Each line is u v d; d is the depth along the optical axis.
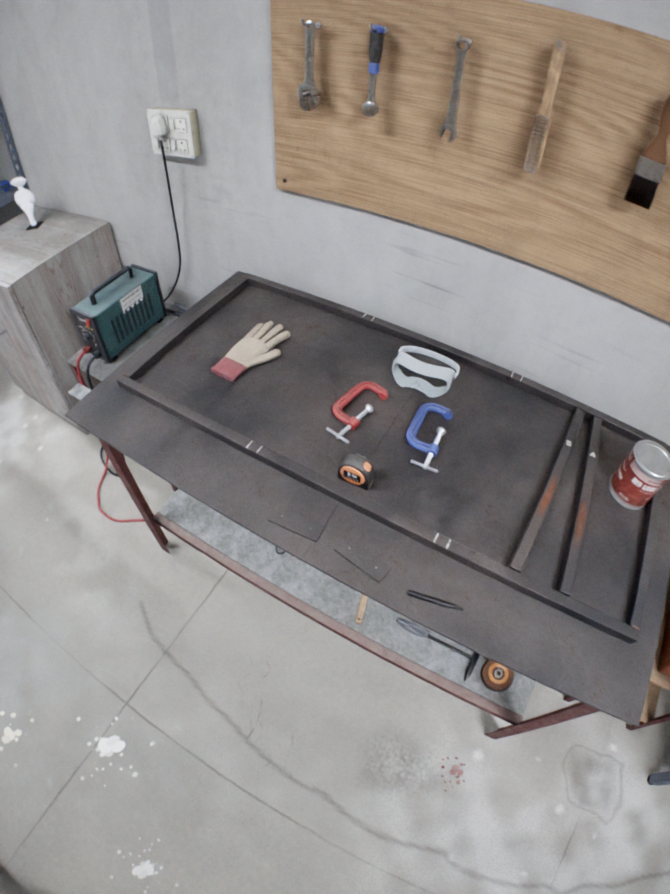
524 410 1.144
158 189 1.430
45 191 1.742
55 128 1.431
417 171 0.972
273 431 1.085
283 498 0.977
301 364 1.222
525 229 0.939
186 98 1.117
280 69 0.928
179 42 0.987
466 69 0.752
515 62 0.696
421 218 1.055
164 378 1.186
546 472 1.029
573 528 0.916
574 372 1.140
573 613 0.811
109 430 1.078
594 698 0.724
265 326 1.285
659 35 0.535
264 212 1.298
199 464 1.024
